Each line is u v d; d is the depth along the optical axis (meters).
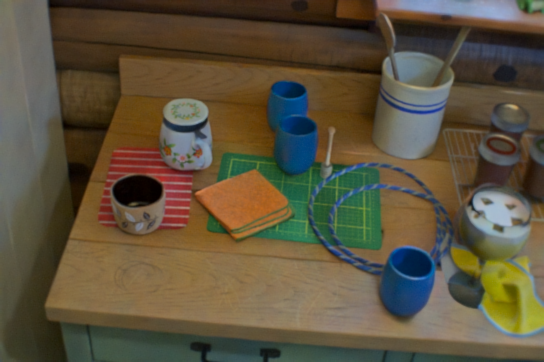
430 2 1.339
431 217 1.344
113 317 1.139
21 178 1.433
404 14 1.314
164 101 1.572
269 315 1.149
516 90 1.526
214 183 1.380
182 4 1.493
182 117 1.334
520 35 1.494
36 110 1.490
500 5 1.353
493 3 1.357
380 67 1.552
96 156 1.742
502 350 1.139
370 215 1.334
